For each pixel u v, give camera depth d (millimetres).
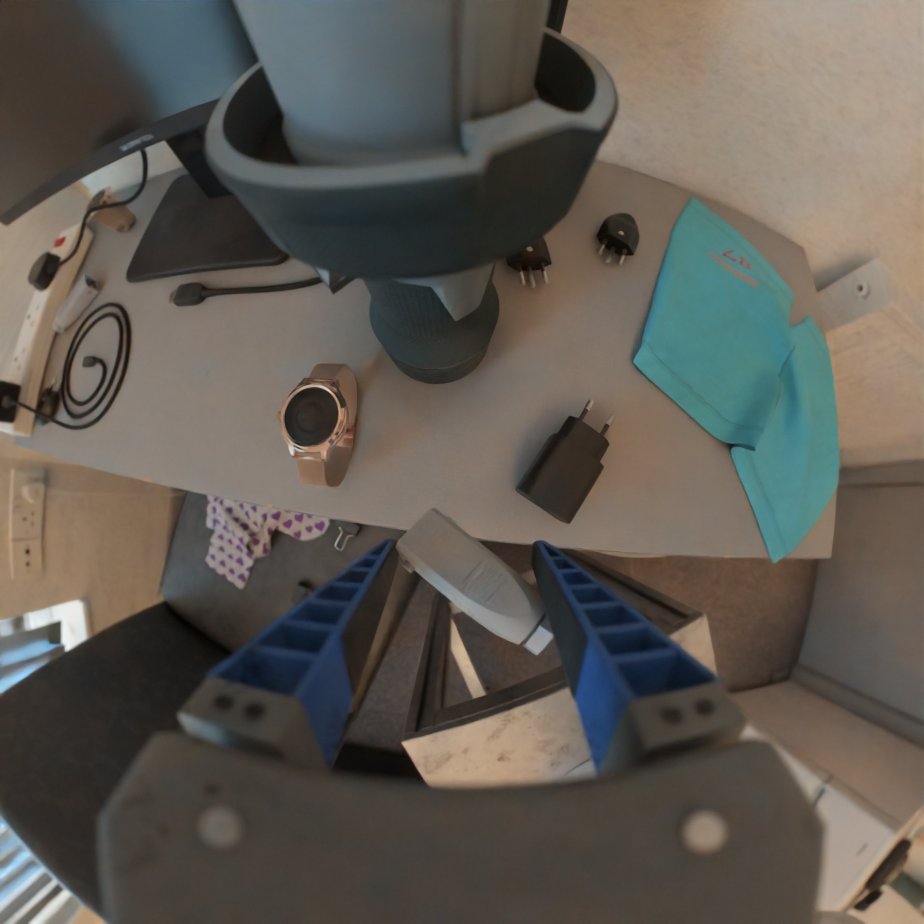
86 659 285
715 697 52
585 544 243
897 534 640
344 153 62
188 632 475
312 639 85
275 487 241
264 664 71
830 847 238
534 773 324
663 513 245
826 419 253
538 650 129
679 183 282
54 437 238
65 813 102
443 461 245
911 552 569
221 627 481
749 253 266
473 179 54
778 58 94
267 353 249
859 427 588
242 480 241
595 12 122
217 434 243
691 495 247
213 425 244
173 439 242
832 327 307
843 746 466
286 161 71
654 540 244
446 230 68
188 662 415
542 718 331
